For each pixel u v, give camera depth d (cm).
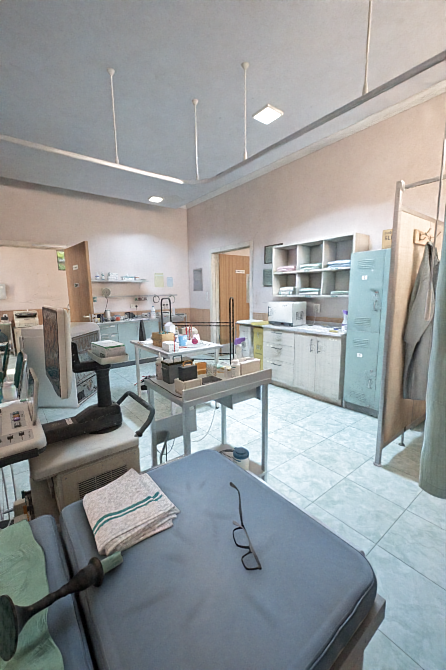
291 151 332.9
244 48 190.7
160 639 54.8
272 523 81.6
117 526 76.7
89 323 386.7
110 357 129.3
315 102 246.6
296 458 235.5
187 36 181.1
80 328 357.5
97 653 54.3
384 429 222.8
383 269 279.9
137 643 54.3
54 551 74.1
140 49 190.2
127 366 537.6
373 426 288.2
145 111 255.2
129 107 249.4
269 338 405.9
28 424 115.5
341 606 60.1
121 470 129.2
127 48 189.3
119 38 181.8
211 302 588.1
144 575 67.0
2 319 643.3
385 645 111.4
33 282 691.2
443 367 128.2
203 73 211.9
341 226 355.9
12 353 672.7
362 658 65.3
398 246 199.7
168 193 467.9
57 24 171.8
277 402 353.6
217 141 308.0
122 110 253.3
